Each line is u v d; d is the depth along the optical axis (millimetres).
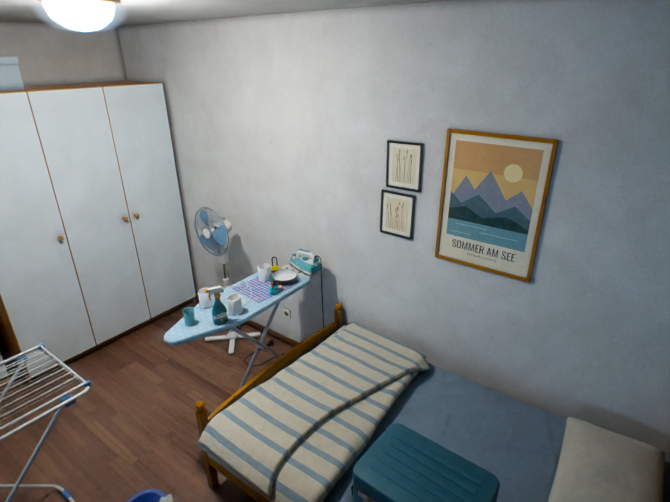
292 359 2853
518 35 1980
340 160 2801
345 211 2914
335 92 2656
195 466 2650
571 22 1848
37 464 2673
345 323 3266
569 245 2145
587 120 1929
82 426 2943
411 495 1748
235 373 3417
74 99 3079
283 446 2110
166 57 3486
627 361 2161
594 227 2053
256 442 2132
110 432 2894
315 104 2773
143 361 3561
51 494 2489
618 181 1935
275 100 2959
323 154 2866
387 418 2397
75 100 3086
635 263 2001
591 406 2346
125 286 3726
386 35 2348
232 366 3494
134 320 3871
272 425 2233
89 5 1764
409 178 2541
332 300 3268
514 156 2154
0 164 2824
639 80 1777
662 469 1961
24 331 3171
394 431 2044
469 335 2656
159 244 3894
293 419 2268
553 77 1953
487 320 2549
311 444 2163
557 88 1957
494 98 2128
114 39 3760
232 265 3881
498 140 2174
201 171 3702
